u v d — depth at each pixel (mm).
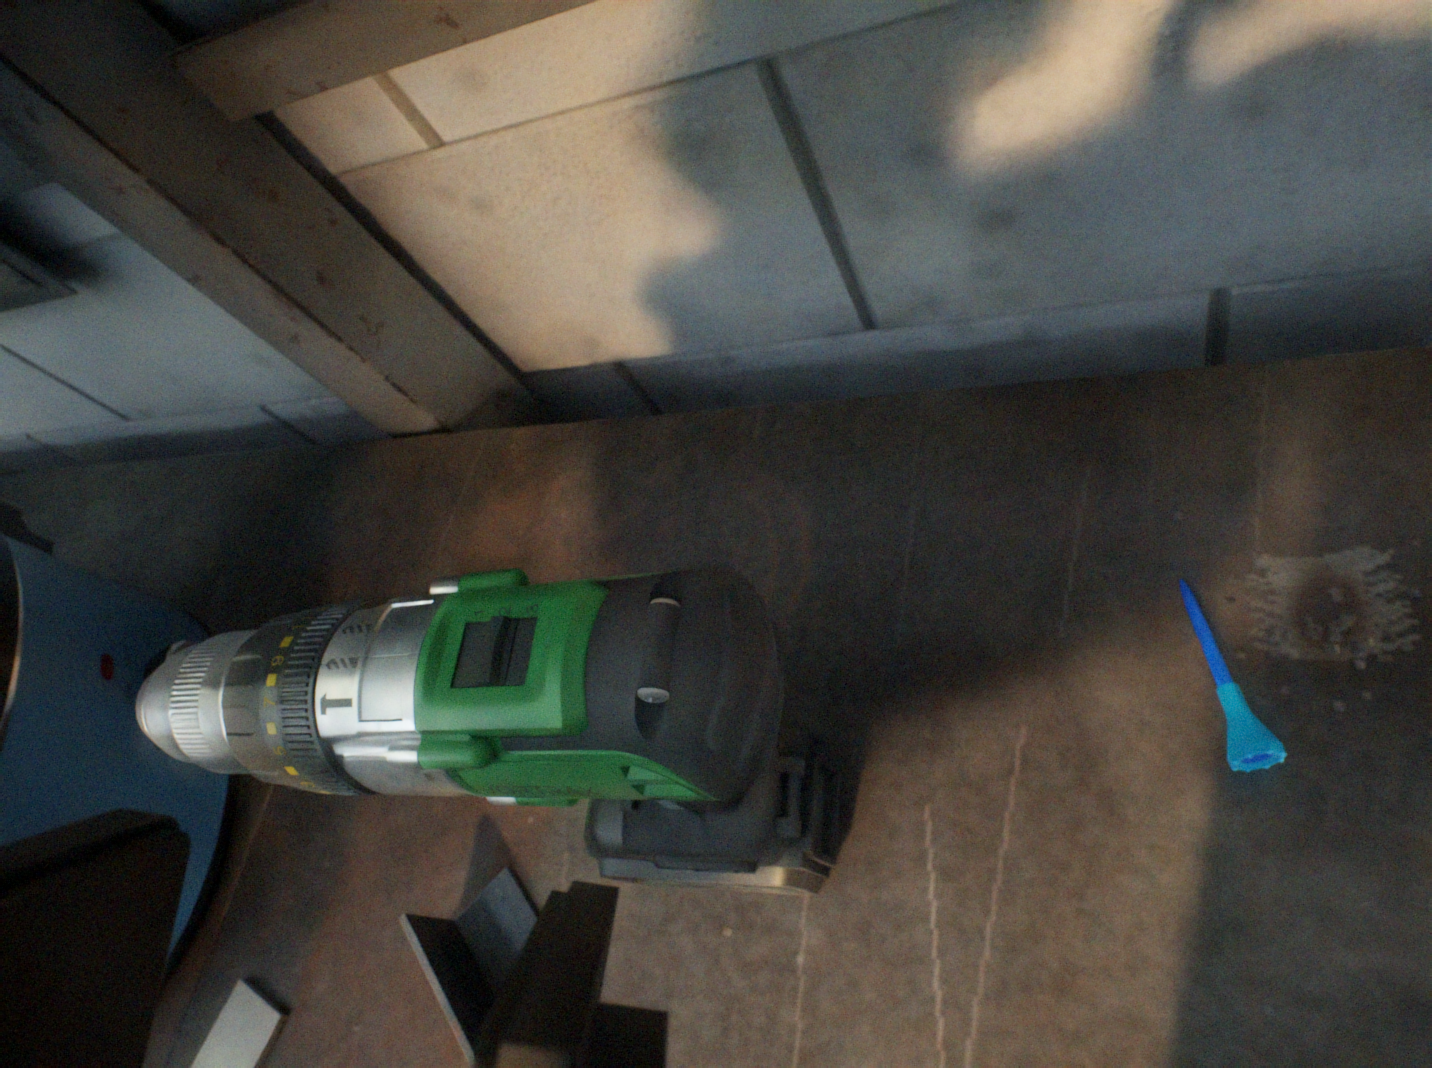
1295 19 359
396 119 490
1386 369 378
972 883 354
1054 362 580
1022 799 361
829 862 362
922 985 345
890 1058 339
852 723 403
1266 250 467
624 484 523
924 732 388
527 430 578
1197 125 409
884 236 505
